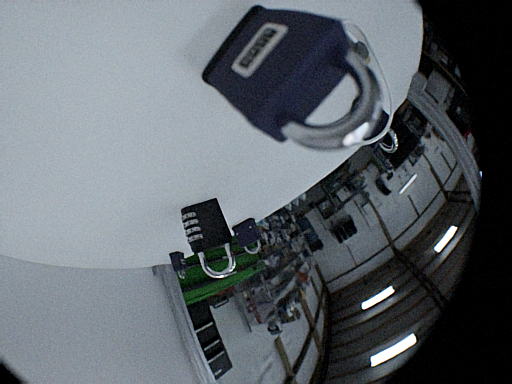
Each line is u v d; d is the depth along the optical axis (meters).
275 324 1.294
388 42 0.052
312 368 1.191
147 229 0.217
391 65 0.079
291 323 2.008
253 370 0.948
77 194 0.116
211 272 0.150
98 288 0.336
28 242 0.151
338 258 4.698
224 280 0.857
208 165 0.142
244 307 1.589
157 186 0.143
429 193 2.048
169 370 0.250
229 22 0.055
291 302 1.524
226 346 1.044
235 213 0.272
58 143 0.075
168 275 0.501
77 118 0.070
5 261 0.160
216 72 0.066
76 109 0.065
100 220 0.161
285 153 0.166
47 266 0.261
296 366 1.145
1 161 0.056
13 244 0.141
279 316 1.269
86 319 0.244
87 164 0.097
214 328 0.638
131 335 0.291
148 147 0.105
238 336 1.211
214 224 0.177
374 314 1.704
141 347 0.276
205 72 0.071
